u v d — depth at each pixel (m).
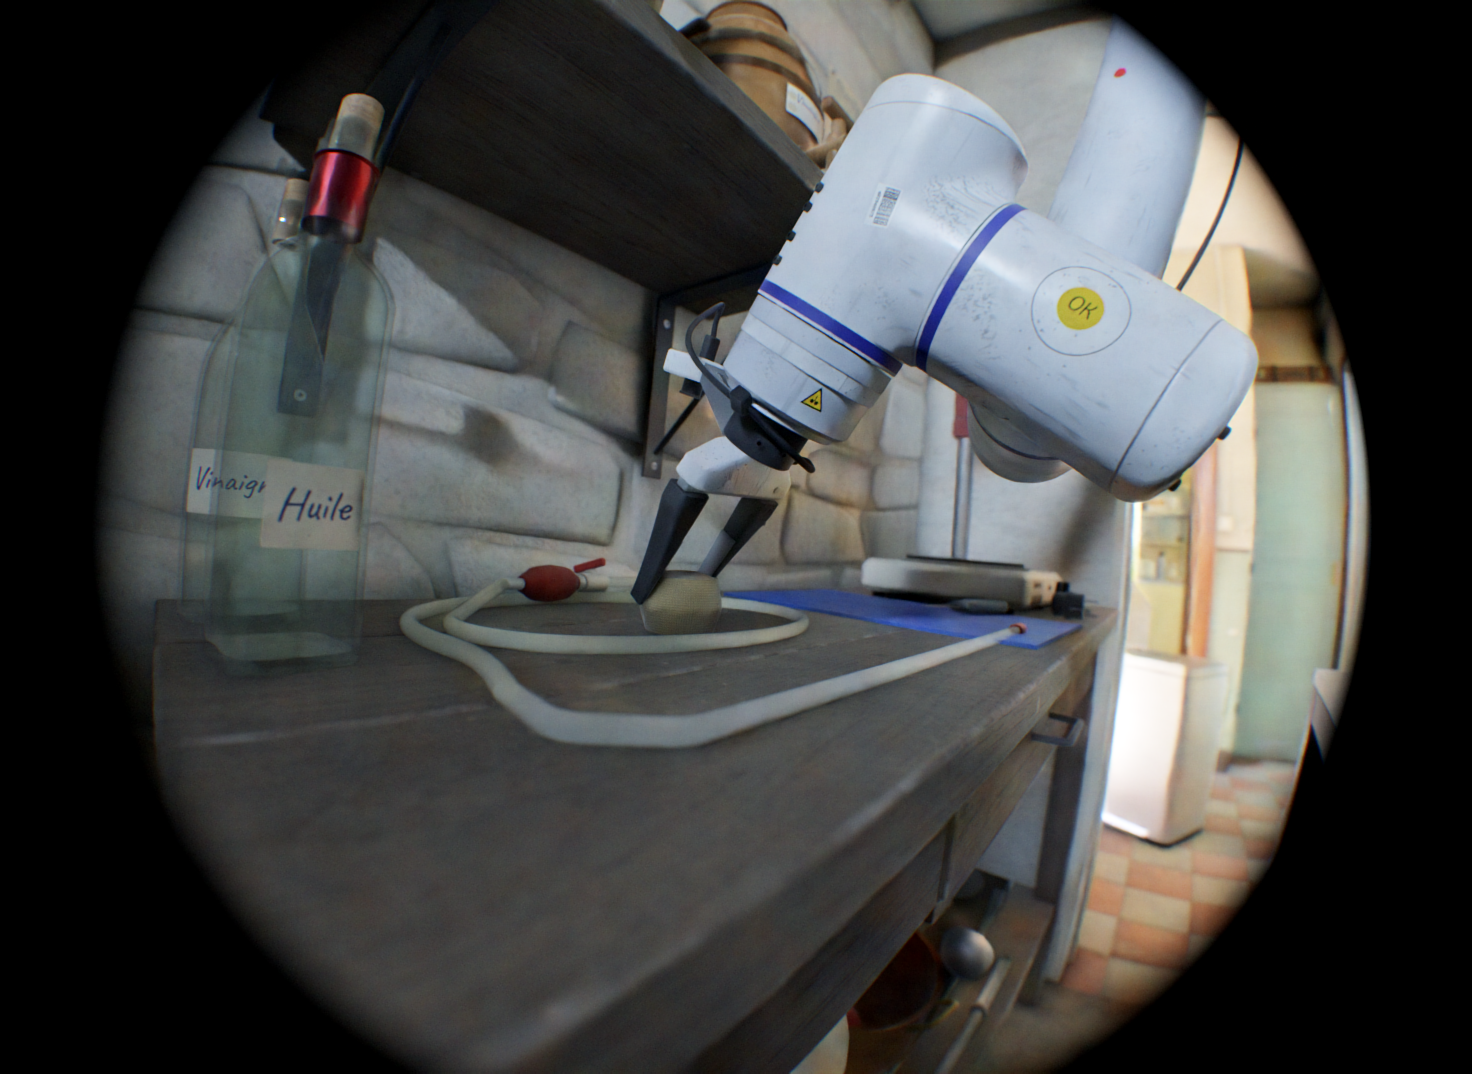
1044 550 1.185
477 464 0.514
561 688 0.252
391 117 0.350
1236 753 2.545
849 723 0.236
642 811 0.145
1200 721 1.670
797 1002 0.200
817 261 0.289
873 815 0.156
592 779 0.161
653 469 0.665
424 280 0.463
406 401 0.460
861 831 0.150
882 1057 0.600
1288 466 2.481
